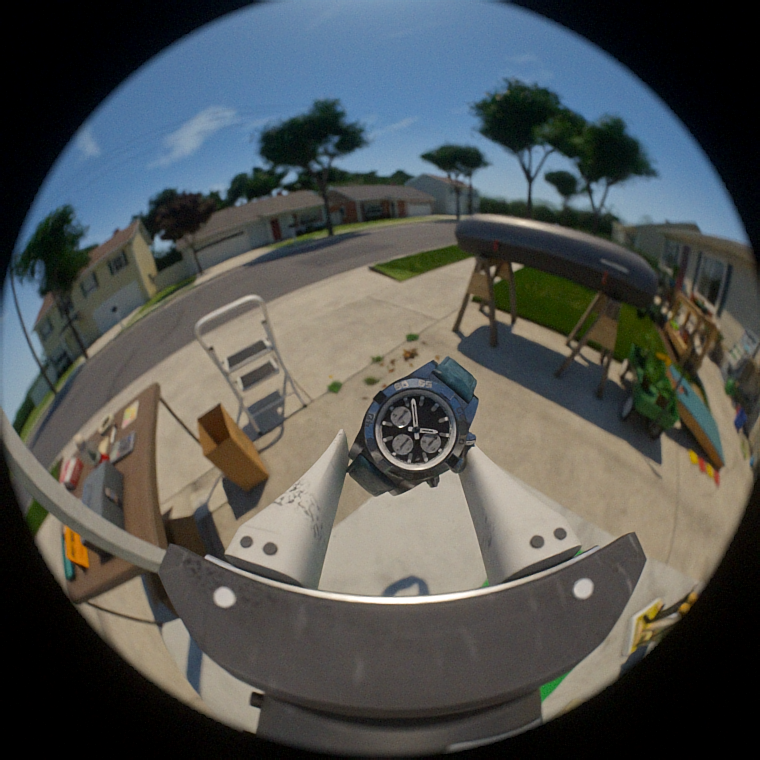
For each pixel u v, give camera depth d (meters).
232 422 1.054
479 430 1.227
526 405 1.312
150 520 0.264
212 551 0.713
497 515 0.057
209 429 1.026
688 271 1.880
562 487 0.848
